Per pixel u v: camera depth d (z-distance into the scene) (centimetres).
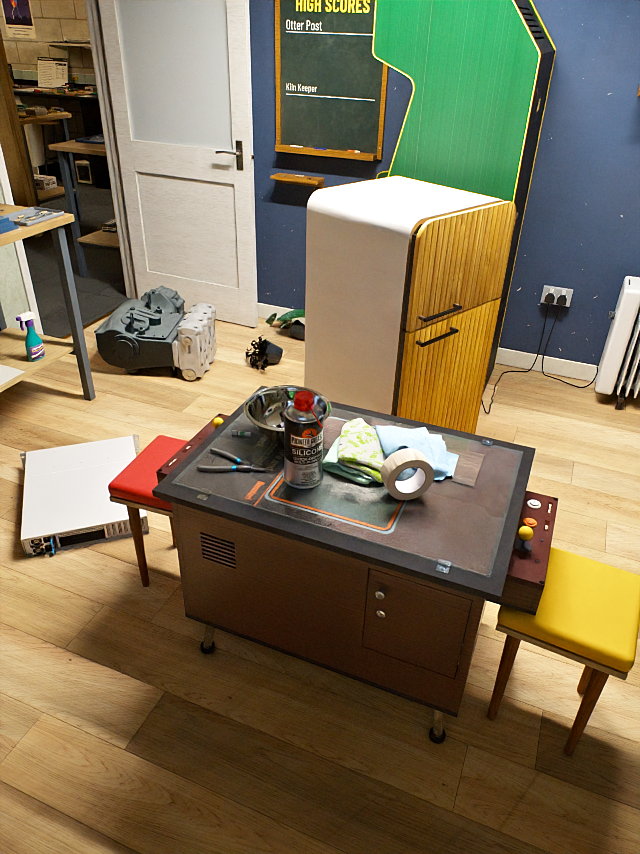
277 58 330.7
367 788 162.0
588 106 290.8
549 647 151.6
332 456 167.5
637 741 174.6
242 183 355.0
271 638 175.4
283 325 380.3
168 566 225.5
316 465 158.1
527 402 330.3
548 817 157.2
